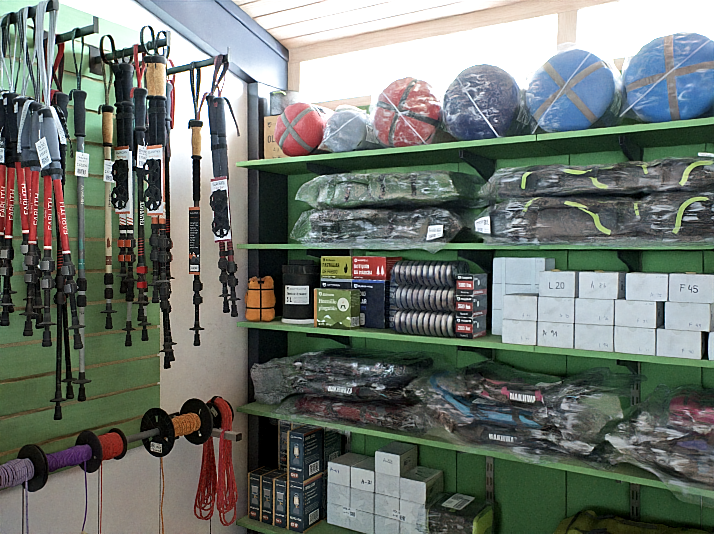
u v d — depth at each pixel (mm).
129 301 2139
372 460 2569
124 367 2182
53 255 1960
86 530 2098
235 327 2663
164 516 2367
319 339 2762
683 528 1976
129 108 1997
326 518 2587
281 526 2508
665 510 2076
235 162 2649
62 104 1881
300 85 2803
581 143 1979
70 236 2006
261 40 2685
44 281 1628
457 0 2332
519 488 2319
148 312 2261
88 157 1852
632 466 1887
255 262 2695
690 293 1729
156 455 2129
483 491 2390
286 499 2500
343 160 2354
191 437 2275
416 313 2166
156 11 2265
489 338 2099
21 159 1722
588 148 2075
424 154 2203
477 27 2377
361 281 2380
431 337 2117
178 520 2424
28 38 1889
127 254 2009
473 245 2033
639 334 1795
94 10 2092
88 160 1852
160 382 2338
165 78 1928
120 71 1993
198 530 2511
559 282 1905
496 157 2272
